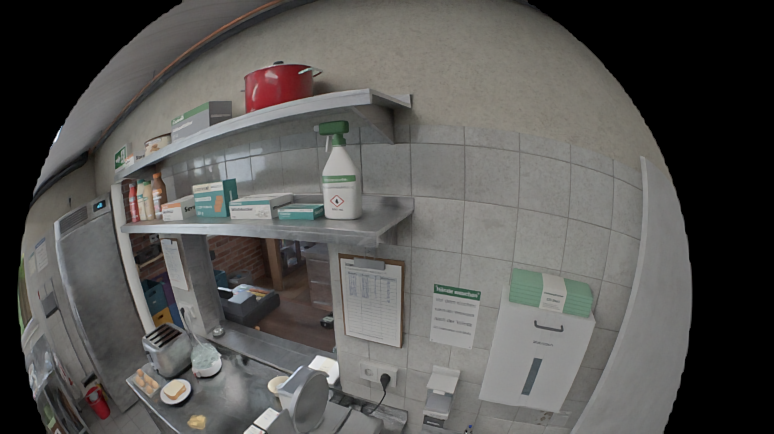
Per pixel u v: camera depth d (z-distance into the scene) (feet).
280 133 3.072
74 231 5.006
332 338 5.902
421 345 3.438
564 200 2.087
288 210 2.569
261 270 16.033
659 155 0.991
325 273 10.635
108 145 5.308
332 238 2.259
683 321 1.179
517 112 1.951
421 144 2.501
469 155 2.350
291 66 2.004
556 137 1.871
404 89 2.310
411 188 2.743
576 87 1.470
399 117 2.466
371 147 2.723
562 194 2.075
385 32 2.054
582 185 1.929
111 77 1.818
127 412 7.289
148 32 1.179
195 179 4.018
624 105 1.112
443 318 3.157
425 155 2.533
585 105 1.522
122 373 7.157
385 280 3.218
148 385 4.335
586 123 1.620
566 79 1.489
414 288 3.177
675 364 1.341
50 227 4.981
